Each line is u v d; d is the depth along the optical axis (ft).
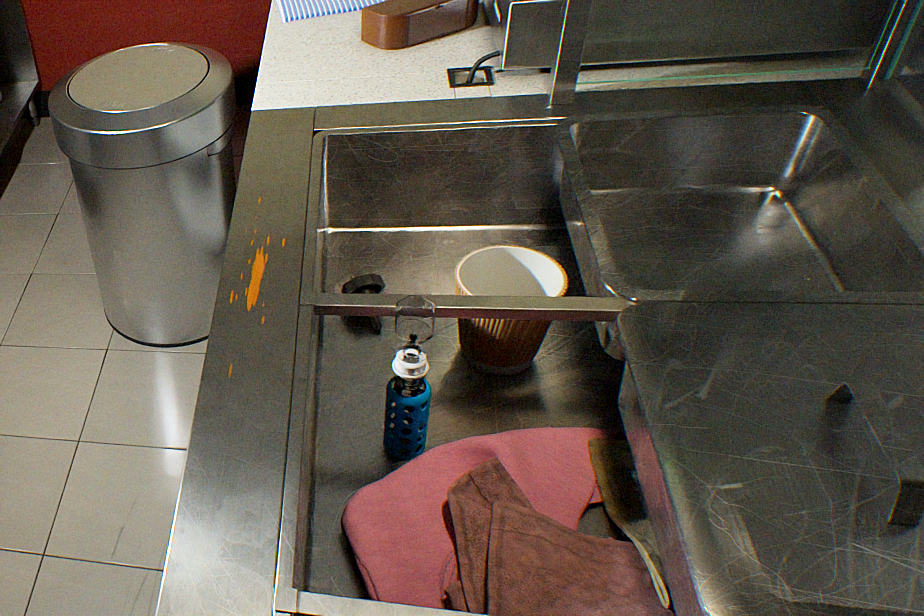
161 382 6.558
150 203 5.905
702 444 1.979
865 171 2.538
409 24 3.708
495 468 2.415
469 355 2.903
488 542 2.306
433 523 2.438
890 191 2.452
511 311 2.461
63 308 7.513
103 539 5.582
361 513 2.476
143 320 6.714
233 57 9.244
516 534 2.270
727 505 1.852
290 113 3.569
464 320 2.820
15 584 5.466
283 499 2.138
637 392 2.131
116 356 6.892
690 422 2.031
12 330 7.436
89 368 6.856
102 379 6.726
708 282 2.750
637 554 2.214
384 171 3.431
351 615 1.867
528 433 2.576
